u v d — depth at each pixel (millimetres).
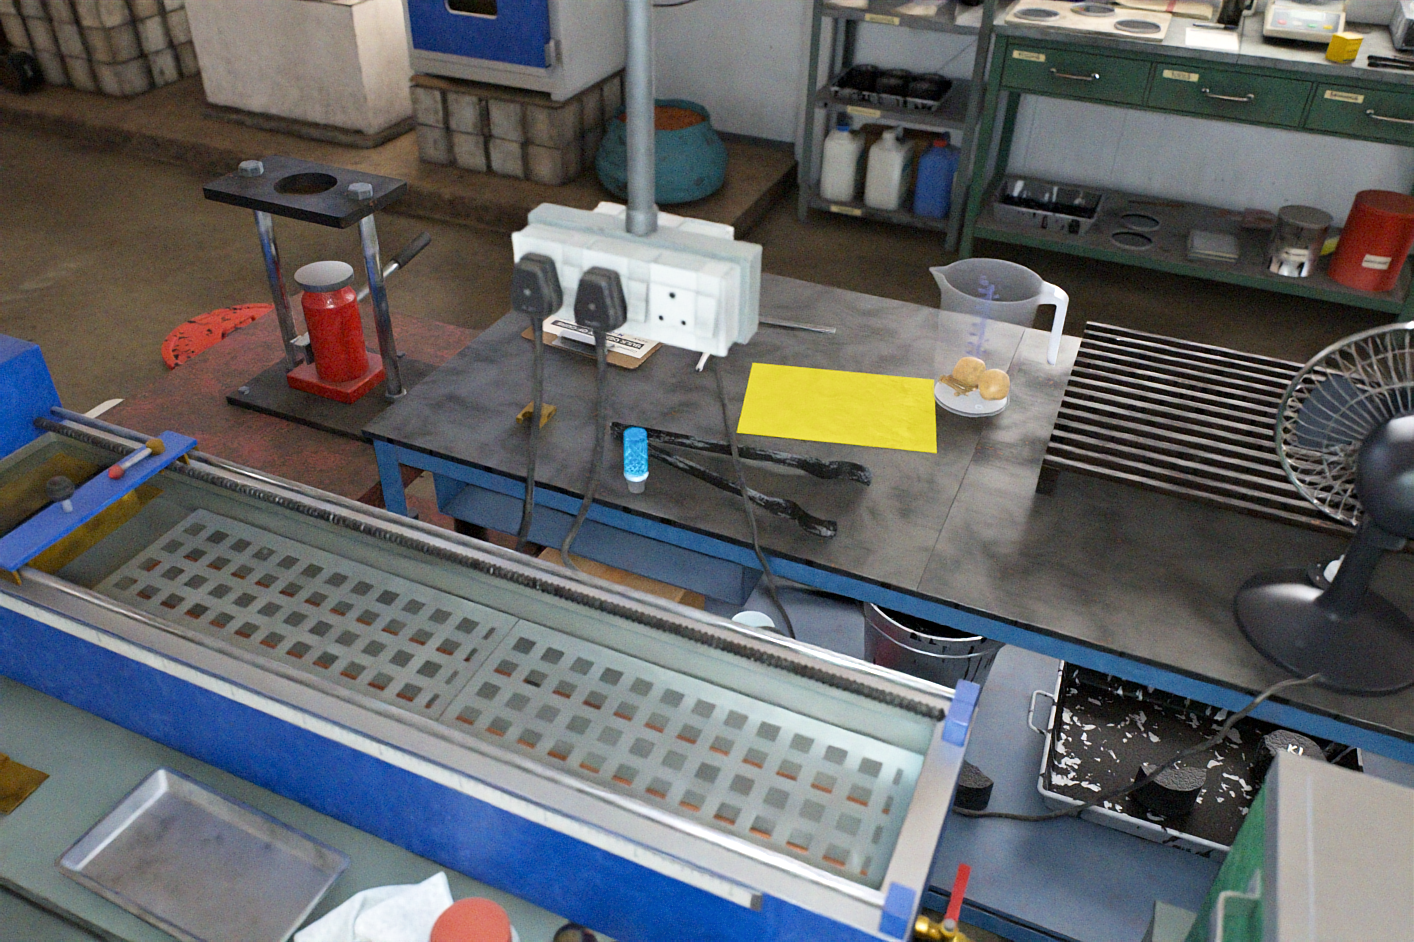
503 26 3973
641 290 1117
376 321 1902
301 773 1257
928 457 1597
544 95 4167
